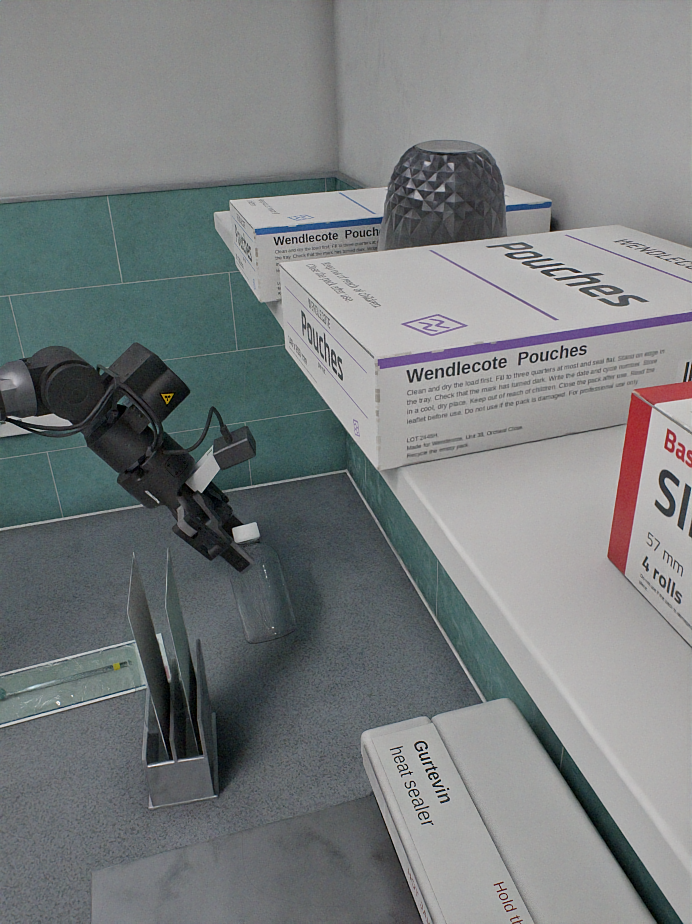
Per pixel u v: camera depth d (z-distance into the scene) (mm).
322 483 1317
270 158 1094
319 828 687
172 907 629
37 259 1061
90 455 1208
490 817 605
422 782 634
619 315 334
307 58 1050
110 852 730
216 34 1007
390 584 1070
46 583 1097
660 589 238
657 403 227
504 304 352
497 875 562
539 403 334
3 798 786
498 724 684
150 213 1075
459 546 276
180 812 765
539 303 352
